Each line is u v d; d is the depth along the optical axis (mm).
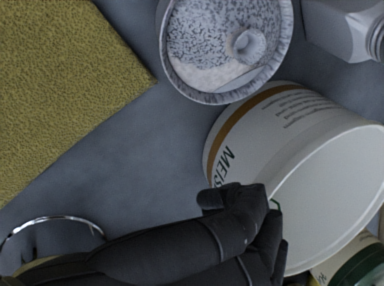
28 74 231
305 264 340
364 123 248
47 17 215
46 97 245
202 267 109
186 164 345
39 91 240
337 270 407
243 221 120
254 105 303
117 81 259
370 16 244
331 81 365
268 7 202
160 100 295
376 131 290
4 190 268
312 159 397
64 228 306
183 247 107
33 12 210
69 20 221
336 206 363
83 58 240
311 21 295
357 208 347
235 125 304
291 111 278
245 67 215
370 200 336
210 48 198
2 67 221
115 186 325
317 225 365
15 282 89
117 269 99
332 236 351
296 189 398
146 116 298
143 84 269
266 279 118
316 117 264
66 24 222
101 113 268
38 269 97
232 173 289
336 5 263
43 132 257
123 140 302
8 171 261
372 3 250
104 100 263
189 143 333
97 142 293
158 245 106
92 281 95
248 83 238
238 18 193
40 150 263
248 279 114
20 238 295
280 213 161
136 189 337
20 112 242
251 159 273
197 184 366
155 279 102
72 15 220
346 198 358
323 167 385
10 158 257
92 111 264
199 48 198
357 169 348
